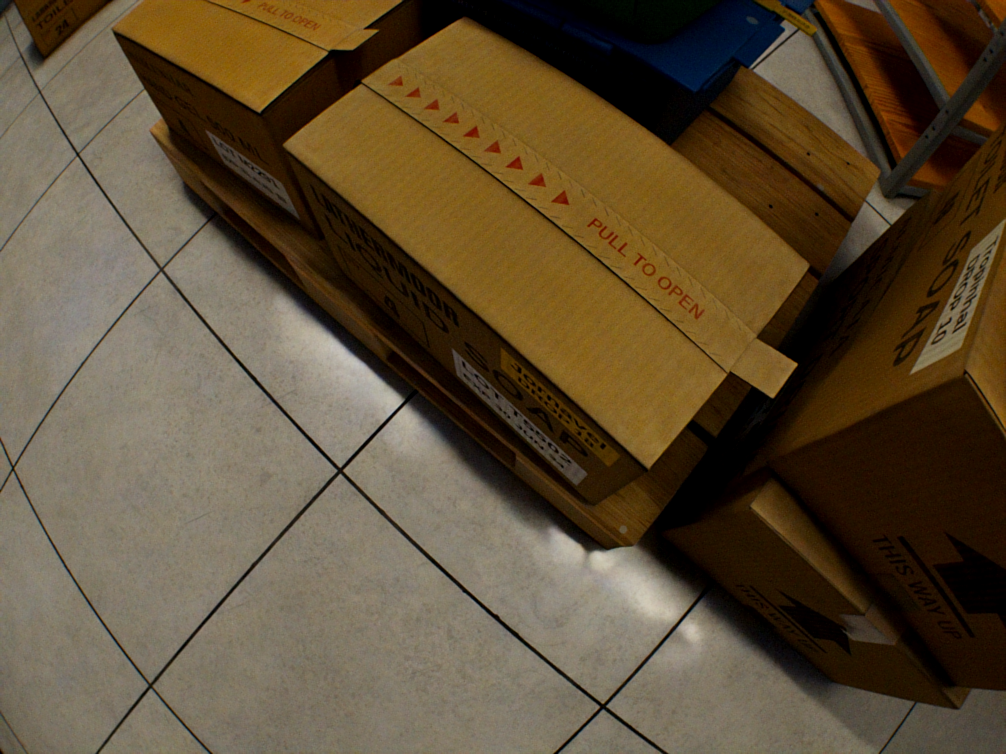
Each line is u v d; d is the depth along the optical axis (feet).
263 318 2.531
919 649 1.333
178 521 2.312
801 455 1.275
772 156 2.278
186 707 2.112
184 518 2.316
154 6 1.557
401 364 2.416
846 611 1.441
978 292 0.794
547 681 2.204
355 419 2.434
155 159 2.754
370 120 1.378
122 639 2.167
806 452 1.247
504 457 2.338
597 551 2.330
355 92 1.404
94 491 2.325
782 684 2.195
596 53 1.420
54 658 2.105
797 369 2.094
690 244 1.310
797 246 2.143
